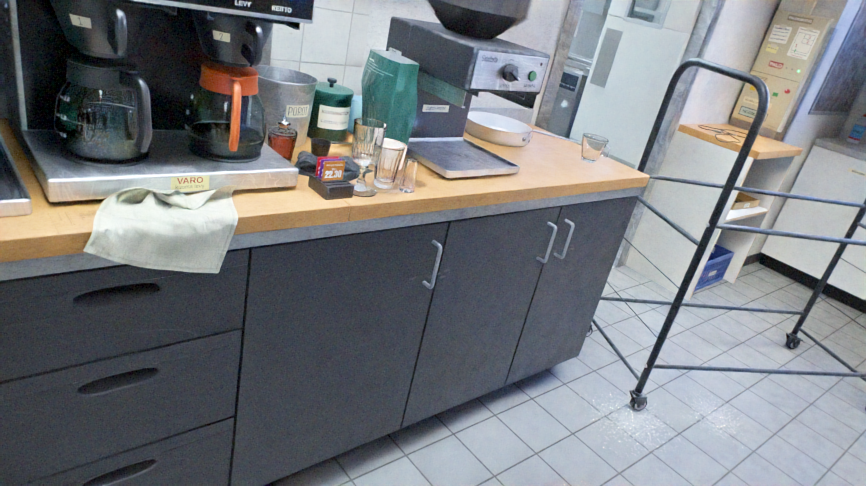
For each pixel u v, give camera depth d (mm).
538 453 1982
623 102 3302
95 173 1034
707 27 2960
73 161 1055
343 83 1809
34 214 966
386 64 1503
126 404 1156
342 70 1787
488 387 2029
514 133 1986
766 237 4048
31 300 958
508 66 1487
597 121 3442
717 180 3121
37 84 1112
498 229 1659
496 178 1661
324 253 1298
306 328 1366
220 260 1126
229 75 1133
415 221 1434
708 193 3165
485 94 2211
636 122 3258
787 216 3875
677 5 3012
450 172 1536
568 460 1983
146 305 1088
